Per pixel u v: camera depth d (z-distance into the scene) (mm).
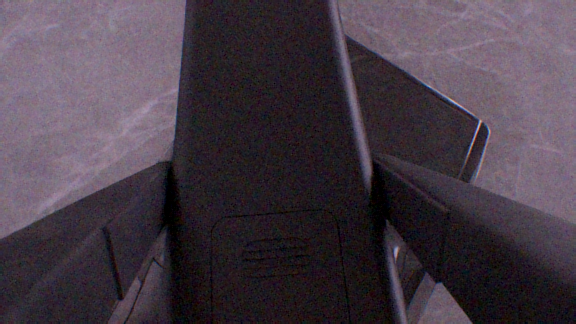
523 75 216
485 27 221
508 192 203
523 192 203
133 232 67
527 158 207
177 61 210
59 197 194
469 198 62
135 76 208
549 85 216
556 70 219
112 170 198
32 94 204
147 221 76
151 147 201
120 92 206
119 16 214
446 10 222
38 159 198
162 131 203
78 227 53
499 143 208
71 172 197
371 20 218
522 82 215
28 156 198
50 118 202
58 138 200
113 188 76
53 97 204
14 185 194
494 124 210
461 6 223
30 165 197
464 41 218
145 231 74
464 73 214
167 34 213
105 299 54
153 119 204
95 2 216
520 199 202
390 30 217
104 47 210
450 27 220
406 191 76
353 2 220
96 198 69
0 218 191
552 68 219
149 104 205
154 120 203
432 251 63
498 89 214
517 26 223
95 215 59
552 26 225
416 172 82
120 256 60
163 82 207
